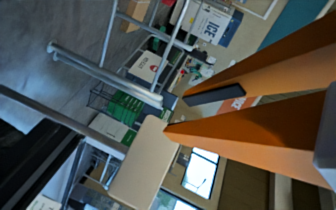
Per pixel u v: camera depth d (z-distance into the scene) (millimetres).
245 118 92
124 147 422
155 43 6237
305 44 96
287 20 7212
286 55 100
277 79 106
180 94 9439
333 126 64
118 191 394
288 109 81
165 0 5099
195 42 7592
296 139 72
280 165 82
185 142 120
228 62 8317
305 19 7082
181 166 7912
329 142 62
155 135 426
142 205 391
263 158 85
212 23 7052
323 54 91
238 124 92
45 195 1149
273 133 79
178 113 9425
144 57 3111
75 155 1303
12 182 981
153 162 412
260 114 88
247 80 113
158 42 6238
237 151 93
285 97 8410
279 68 102
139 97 2628
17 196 946
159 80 6001
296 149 70
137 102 4297
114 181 397
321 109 73
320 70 96
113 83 2634
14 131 1581
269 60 105
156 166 411
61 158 1091
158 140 424
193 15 7089
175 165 7869
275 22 7320
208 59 8456
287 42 105
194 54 6228
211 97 128
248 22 7545
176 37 7513
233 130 92
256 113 90
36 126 1172
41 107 426
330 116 66
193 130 110
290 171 81
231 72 120
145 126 429
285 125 77
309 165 72
